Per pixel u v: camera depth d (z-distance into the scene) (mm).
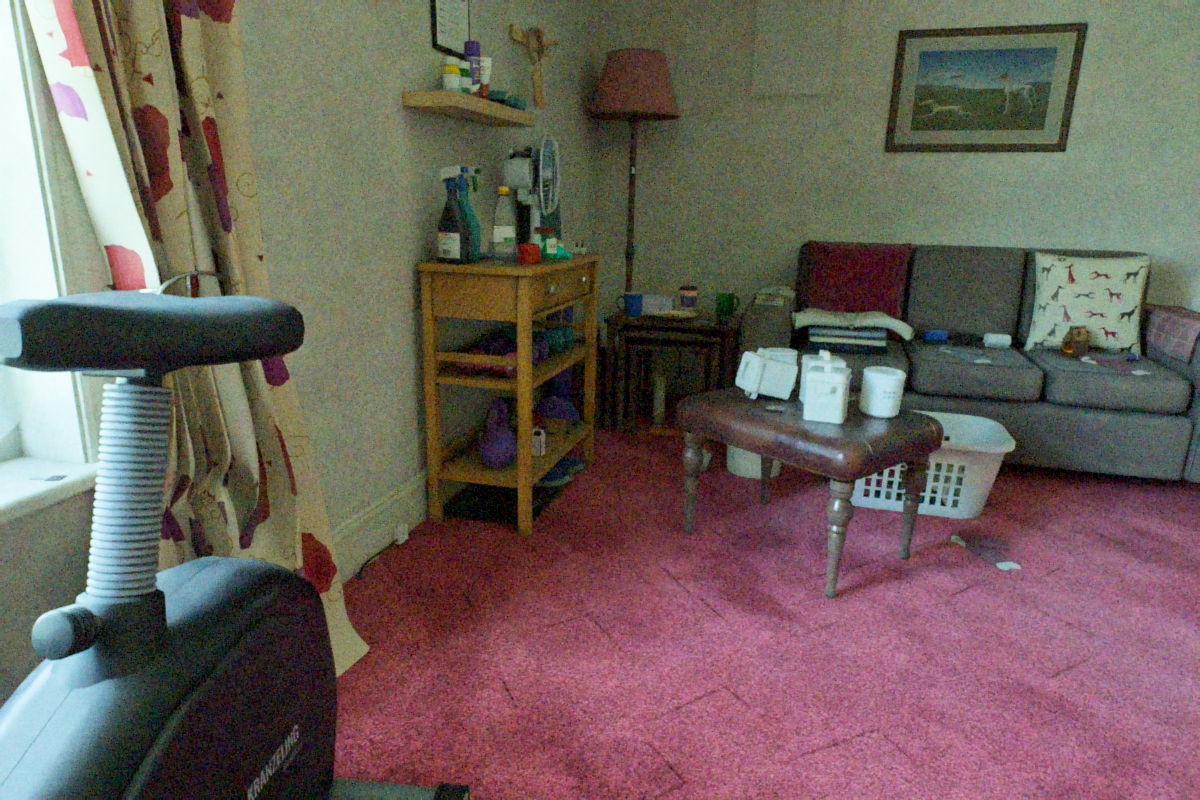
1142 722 1553
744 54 3585
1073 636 1856
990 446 2404
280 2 1619
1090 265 3029
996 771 1408
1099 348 3047
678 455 3095
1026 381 2766
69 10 1064
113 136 1157
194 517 1367
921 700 1601
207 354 819
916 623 1894
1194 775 1413
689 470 2321
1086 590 2080
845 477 1872
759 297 3116
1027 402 2839
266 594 1005
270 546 1527
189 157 1341
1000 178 3417
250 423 1441
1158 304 3367
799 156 3625
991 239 3485
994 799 1342
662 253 3915
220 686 879
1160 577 2165
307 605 1103
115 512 824
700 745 1453
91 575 827
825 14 3454
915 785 1368
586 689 1610
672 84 3706
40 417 1280
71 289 1216
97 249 1245
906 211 3554
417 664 1683
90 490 1247
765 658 1734
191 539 1373
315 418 1861
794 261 3745
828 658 1740
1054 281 3062
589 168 3786
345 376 1965
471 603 1938
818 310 3227
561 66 3274
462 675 1648
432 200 2313
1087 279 3022
